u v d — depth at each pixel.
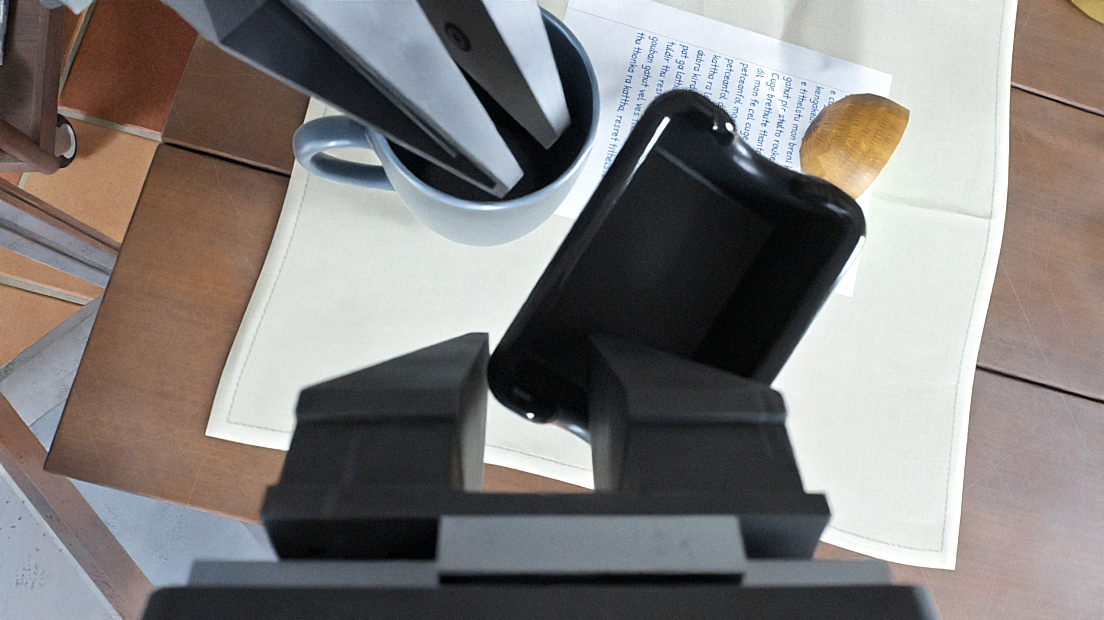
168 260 0.359
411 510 0.105
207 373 0.353
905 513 0.382
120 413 0.346
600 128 0.392
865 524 0.379
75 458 0.341
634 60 0.400
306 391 0.121
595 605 0.096
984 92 0.422
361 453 0.116
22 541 0.326
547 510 0.105
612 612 0.095
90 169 1.092
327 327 0.362
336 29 0.141
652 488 0.113
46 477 0.361
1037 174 0.419
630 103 0.396
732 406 0.122
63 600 0.324
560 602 0.096
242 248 0.363
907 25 0.423
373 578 0.103
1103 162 0.426
